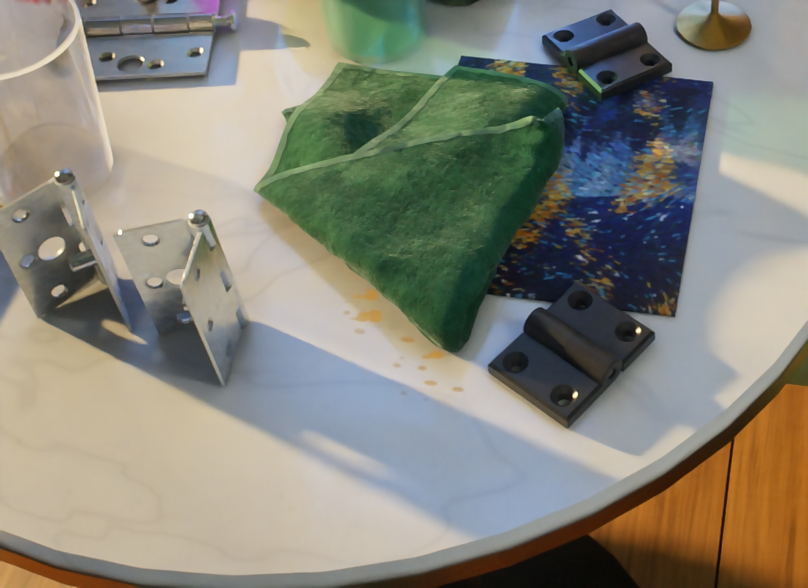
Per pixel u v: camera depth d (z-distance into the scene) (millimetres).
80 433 649
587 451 645
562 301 697
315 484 631
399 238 706
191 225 639
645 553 1426
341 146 759
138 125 799
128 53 837
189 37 849
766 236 743
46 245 732
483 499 626
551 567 1387
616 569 1397
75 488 628
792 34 866
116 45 843
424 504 624
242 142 790
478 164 742
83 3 875
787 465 1504
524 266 723
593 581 1381
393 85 818
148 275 660
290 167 763
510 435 651
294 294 710
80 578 608
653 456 643
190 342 688
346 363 679
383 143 765
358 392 667
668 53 851
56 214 670
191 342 688
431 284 683
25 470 634
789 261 731
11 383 669
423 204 723
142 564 601
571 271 721
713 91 826
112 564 602
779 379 685
